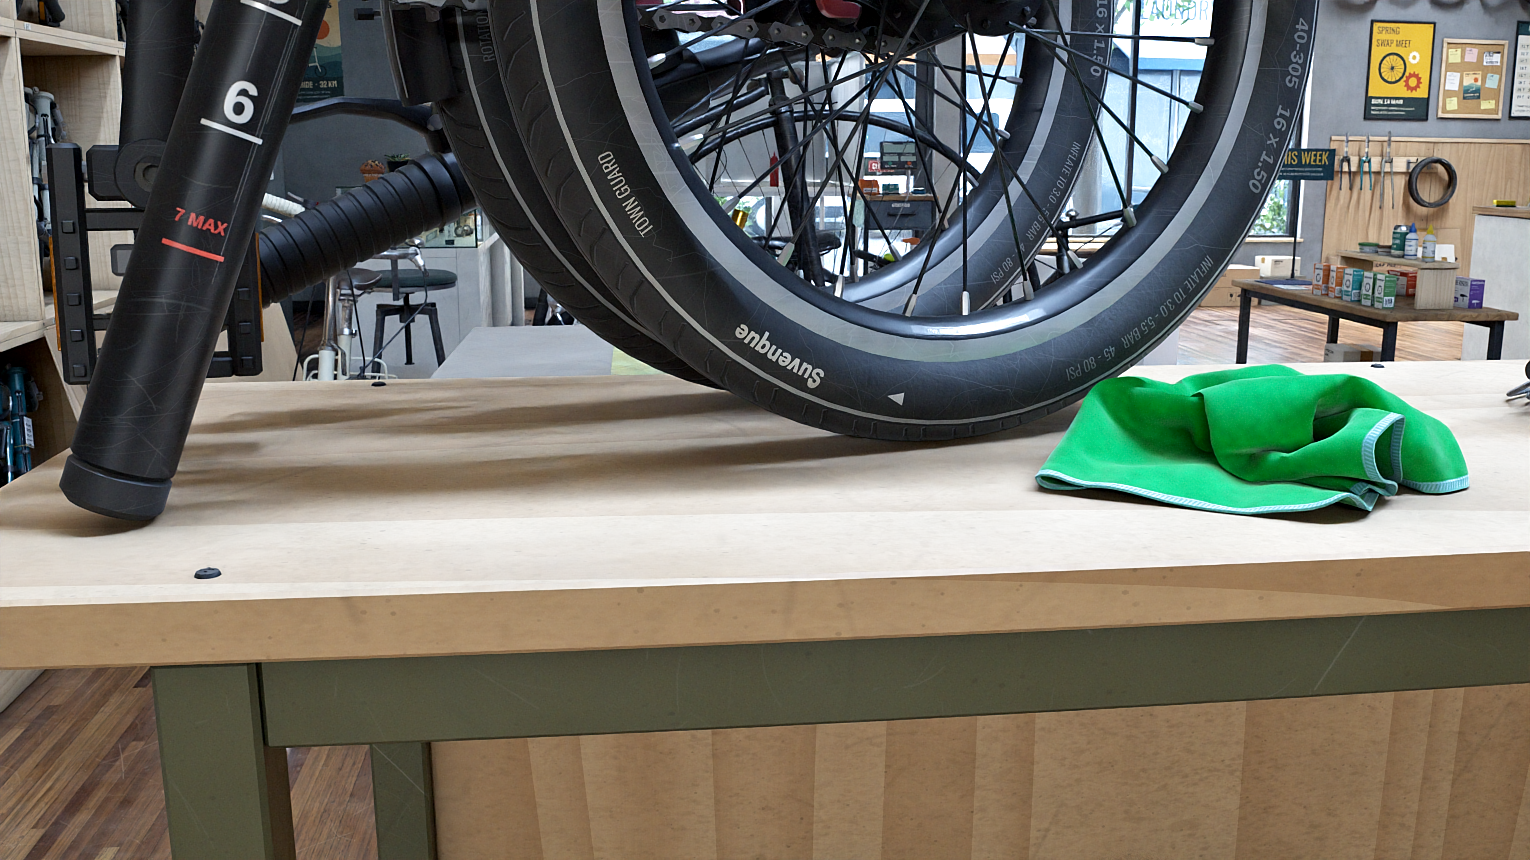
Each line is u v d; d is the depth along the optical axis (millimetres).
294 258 582
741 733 772
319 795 2442
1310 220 10234
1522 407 650
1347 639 429
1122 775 808
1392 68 10053
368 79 9212
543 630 389
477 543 426
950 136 9773
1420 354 7667
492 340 928
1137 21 9857
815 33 563
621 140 477
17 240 2976
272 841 399
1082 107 717
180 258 424
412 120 619
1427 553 419
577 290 591
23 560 405
